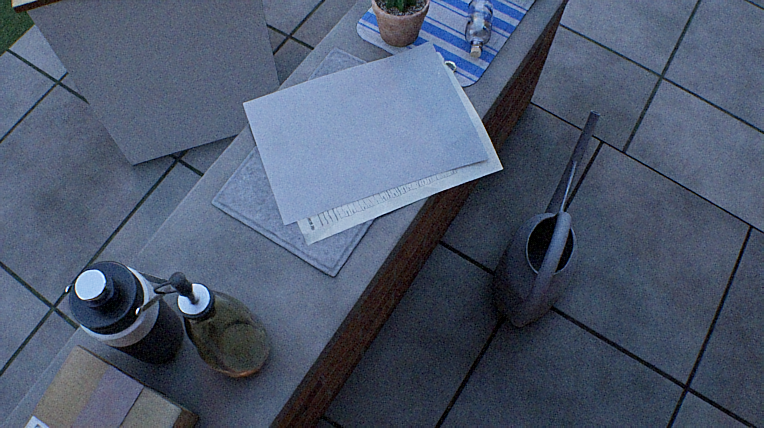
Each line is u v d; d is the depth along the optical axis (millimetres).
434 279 1375
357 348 1174
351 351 1130
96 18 1051
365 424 1246
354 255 792
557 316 1342
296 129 864
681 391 1273
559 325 1334
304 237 798
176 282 499
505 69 915
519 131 1535
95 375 651
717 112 1572
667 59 1641
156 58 1194
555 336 1324
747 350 1310
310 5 1699
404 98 887
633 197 1464
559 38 1662
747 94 1599
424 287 1368
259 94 1409
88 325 569
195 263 785
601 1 1724
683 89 1600
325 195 822
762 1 1747
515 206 1450
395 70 907
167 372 728
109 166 1485
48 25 1025
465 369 1294
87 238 1406
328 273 779
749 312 1346
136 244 1402
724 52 1658
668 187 1476
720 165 1505
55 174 1476
